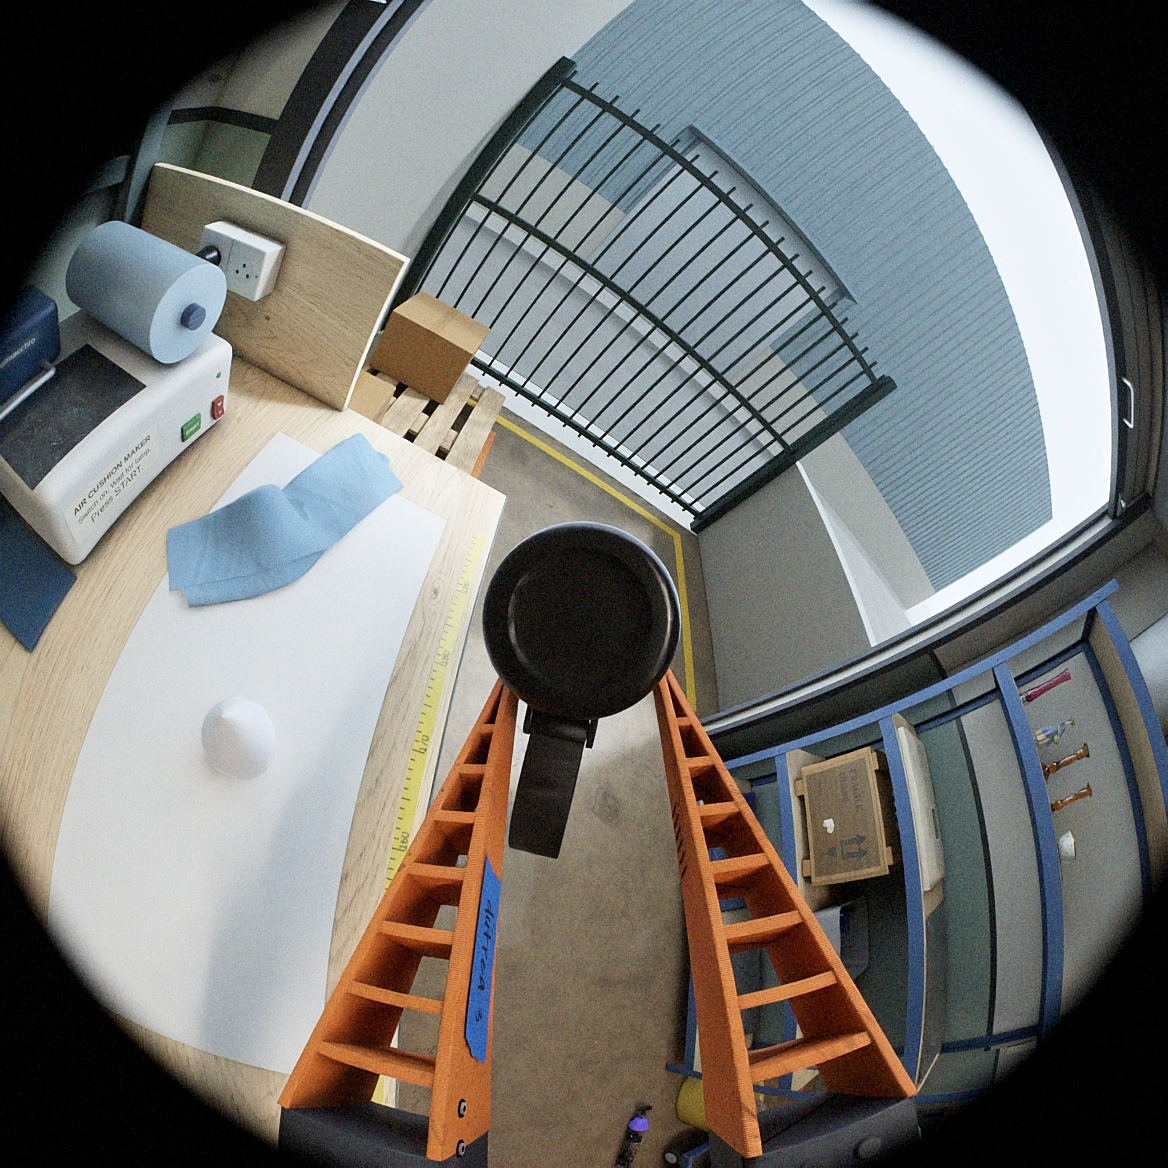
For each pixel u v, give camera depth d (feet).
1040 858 2.089
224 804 0.755
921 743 3.949
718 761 0.288
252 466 1.236
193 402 0.918
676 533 9.286
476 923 0.194
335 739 1.068
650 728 5.896
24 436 0.349
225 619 0.984
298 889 0.769
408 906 0.204
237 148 0.754
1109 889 1.118
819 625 6.183
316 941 0.712
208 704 0.847
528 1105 2.014
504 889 3.494
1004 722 3.269
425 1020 2.246
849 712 5.127
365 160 2.086
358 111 1.436
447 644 1.488
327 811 0.945
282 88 0.581
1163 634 1.296
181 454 1.037
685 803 0.259
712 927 0.177
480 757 0.327
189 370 0.822
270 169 0.919
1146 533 1.860
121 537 0.794
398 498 1.638
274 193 1.030
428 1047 2.068
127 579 0.779
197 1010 0.351
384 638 1.333
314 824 0.901
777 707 5.065
